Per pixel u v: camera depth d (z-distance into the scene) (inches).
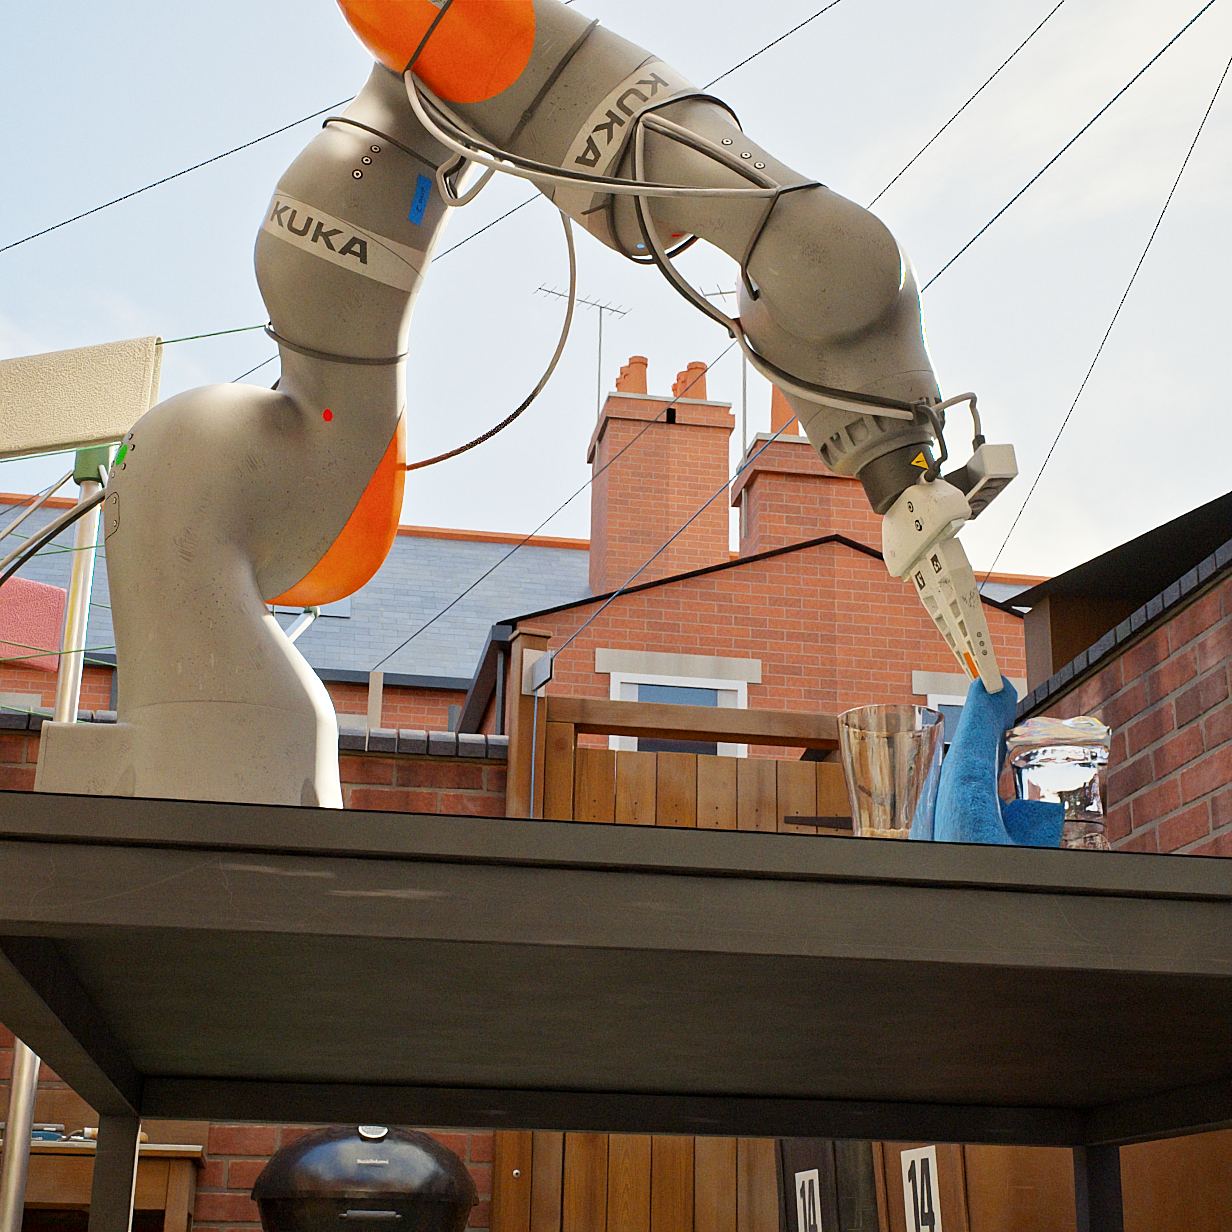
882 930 42.19
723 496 781.27
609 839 41.41
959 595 54.28
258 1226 180.02
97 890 39.72
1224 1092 78.46
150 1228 178.23
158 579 59.22
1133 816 155.67
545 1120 88.03
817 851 42.09
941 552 54.40
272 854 40.54
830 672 513.47
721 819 199.71
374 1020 66.11
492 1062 77.85
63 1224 177.14
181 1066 81.38
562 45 56.99
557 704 200.46
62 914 39.46
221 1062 79.62
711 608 513.20
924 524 54.40
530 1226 184.09
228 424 60.69
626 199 56.81
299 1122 86.80
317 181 59.79
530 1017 64.68
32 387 108.60
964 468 56.13
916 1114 90.90
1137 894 43.21
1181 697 148.54
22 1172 109.96
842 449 55.53
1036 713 177.10
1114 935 43.03
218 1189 180.41
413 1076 83.61
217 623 58.87
